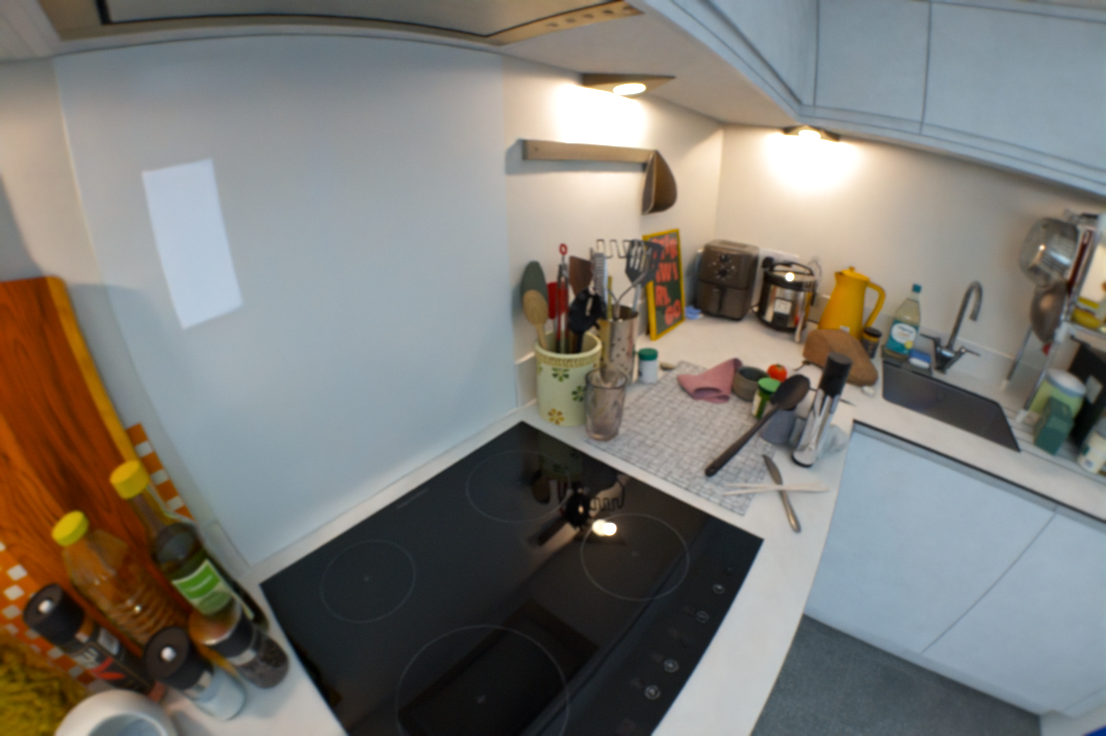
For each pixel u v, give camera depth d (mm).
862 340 1118
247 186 376
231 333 420
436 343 687
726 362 999
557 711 373
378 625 459
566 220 849
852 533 963
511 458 765
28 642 223
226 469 455
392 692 381
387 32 401
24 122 166
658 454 770
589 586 524
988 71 507
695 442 798
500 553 574
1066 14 326
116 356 315
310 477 568
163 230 317
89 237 257
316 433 557
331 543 571
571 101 731
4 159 163
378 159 493
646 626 466
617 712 369
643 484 699
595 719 363
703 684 393
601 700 383
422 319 648
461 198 623
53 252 230
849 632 1133
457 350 729
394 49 436
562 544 589
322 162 436
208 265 372
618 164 921
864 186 1097
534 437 821
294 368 502
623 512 643
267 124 364
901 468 816
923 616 851
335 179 458
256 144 364
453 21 389
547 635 460
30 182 190
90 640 232
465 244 663
